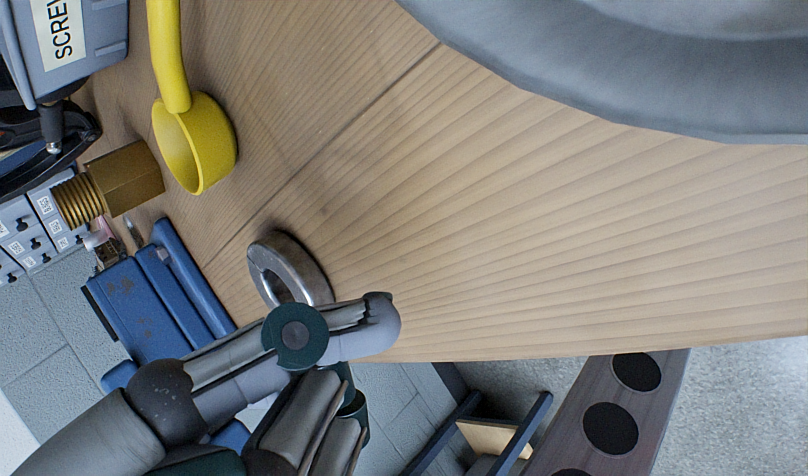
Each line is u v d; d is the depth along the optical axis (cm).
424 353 18.9
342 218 17.7
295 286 20.4
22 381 91.5
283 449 8.9
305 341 10.1
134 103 28.4
